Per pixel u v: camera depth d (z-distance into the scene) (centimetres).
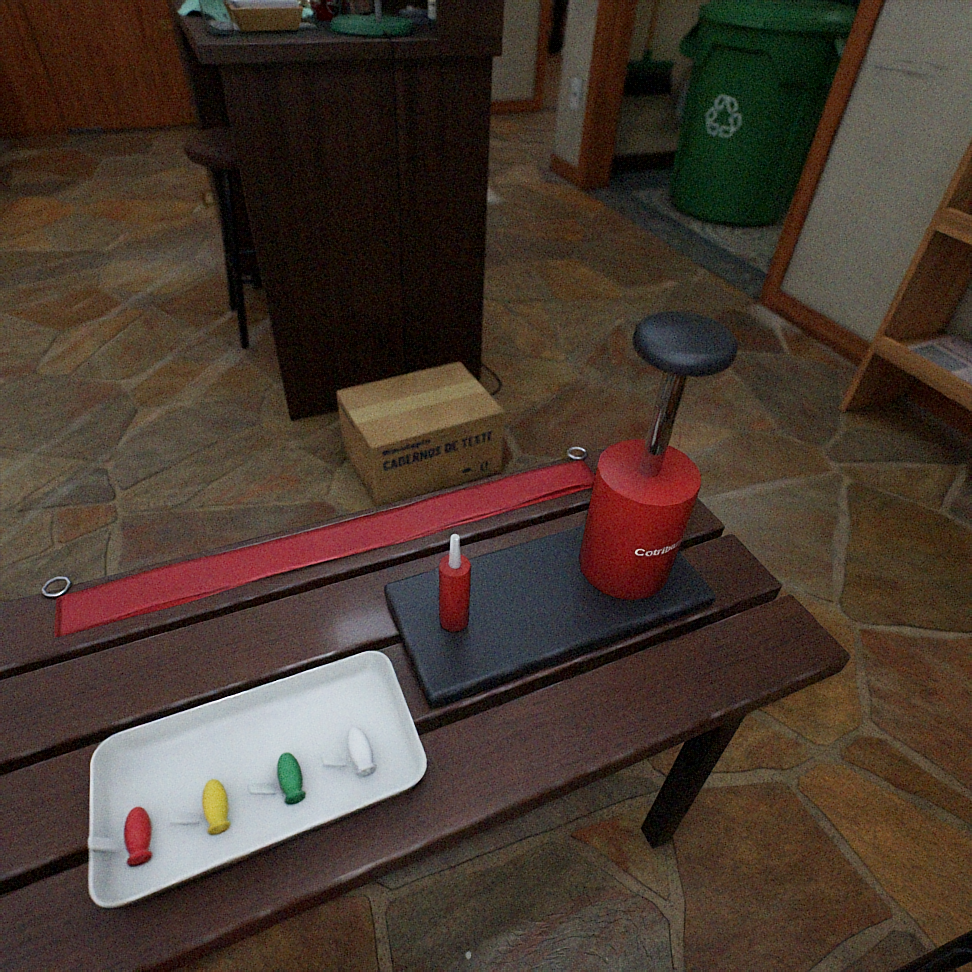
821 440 162.8
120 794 50.3
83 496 137.5
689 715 57.5
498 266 233.8
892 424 169.2
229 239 168.1
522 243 250.0
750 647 63.1
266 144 120.1
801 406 173.9
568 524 74.7
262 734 54.3
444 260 149.2
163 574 66.6
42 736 53.7
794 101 240.1
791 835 92.2
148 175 292.2
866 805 95.8
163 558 125.6
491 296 215.1
